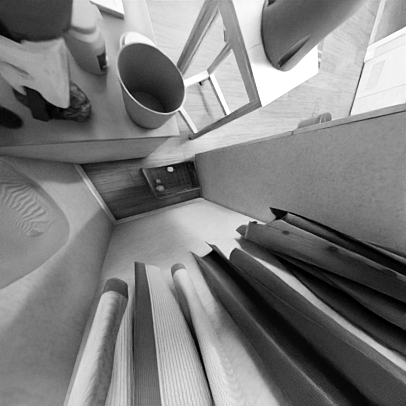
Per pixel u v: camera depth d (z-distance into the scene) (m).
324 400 0.164
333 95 1.856
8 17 0.087
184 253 0.581
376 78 1.899
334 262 0.298
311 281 0.370
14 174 0.225
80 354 0.298
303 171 0.464
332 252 0.303
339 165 0.379
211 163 0.944
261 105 0.522
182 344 0.211
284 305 0.246
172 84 0.269
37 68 0.132
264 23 0.407
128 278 0.489
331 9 0.338
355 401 0.181
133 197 1.075
